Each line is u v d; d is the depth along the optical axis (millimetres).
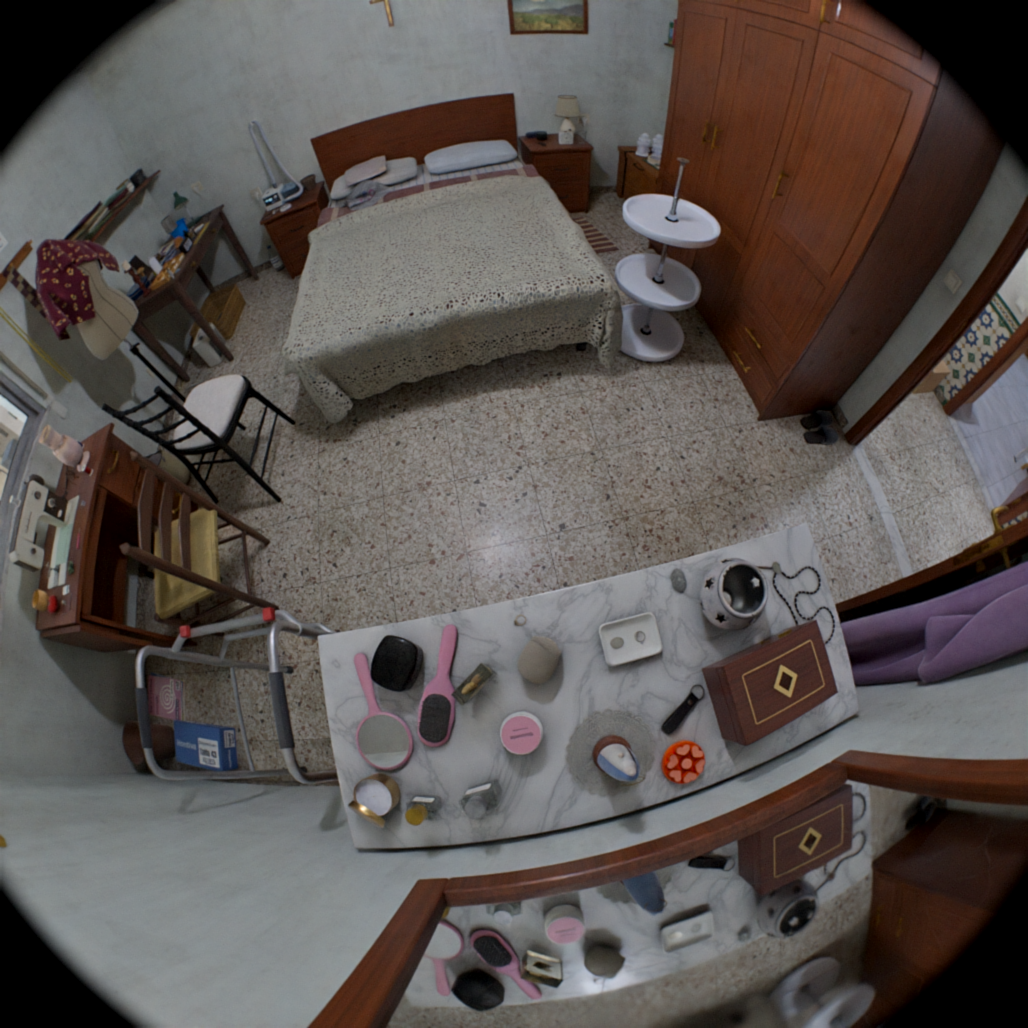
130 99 812
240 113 1404
